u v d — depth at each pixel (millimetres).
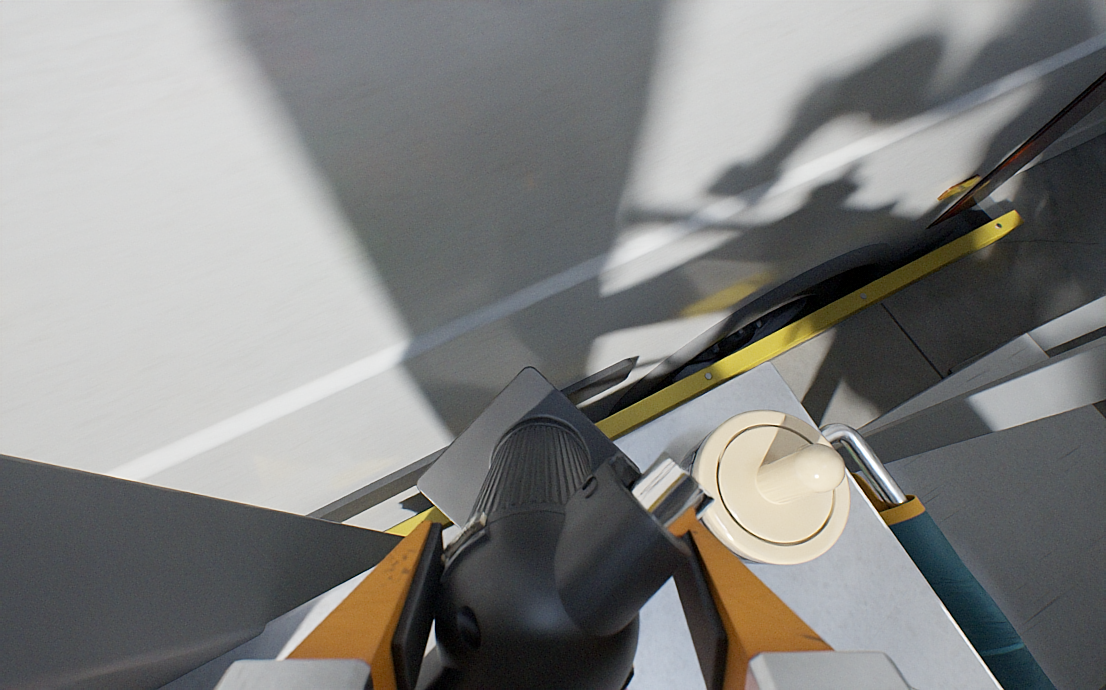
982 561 885
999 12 560
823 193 742
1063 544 899
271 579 355
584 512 94
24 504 201
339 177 332
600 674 87
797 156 627
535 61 327
